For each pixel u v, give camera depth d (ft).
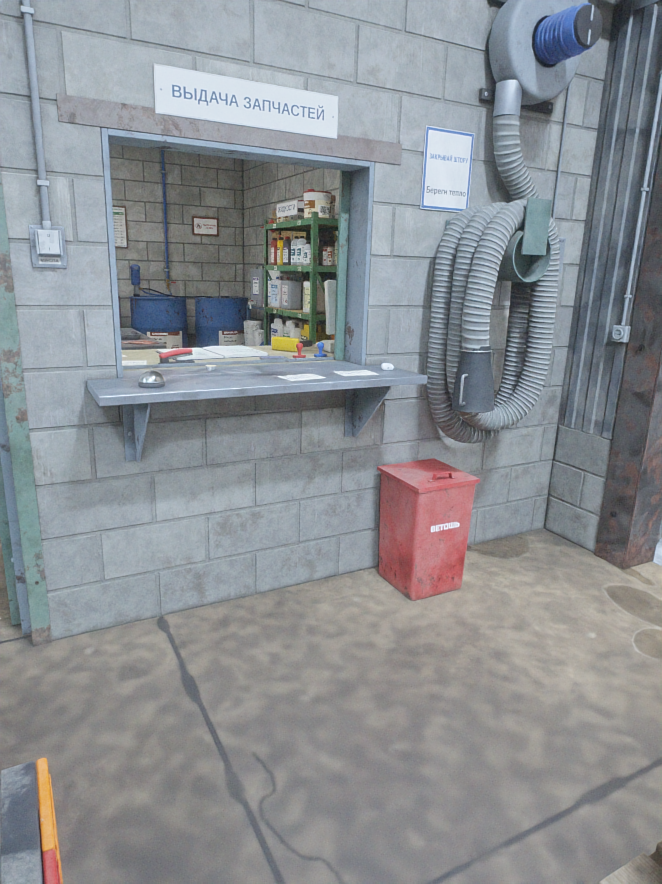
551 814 5.100
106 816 4.963
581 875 4.585
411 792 5.277
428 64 7.587
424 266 8.321
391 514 8.528
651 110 8.392
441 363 8.307
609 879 4.070
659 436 8.998
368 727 6.017
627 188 8.803
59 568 7.056
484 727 6.062
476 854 4.728
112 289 6.553
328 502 8.578
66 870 4.510
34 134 5.874
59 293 6.327
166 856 4.640
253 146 6.872
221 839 4.791
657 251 8.451
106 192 6.289
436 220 8.222
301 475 8.260
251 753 5.652
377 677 6.768
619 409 9.237
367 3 7.043
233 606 8.108
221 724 6.001
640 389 8.893
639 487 9.092
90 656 6.988
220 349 9.086
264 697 6.398
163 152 20.675
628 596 8.660
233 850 4.703
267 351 9.429
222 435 7.574
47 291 6.271
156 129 6.346
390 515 8.555
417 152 7.843
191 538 7.739
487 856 4.714
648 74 8.379
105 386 6.330
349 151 7.388
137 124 6.253
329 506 8.604
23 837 1.694
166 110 6.334
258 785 5.303
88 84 5.974
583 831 4.951
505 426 8.389
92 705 6.209
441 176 8.069
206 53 6.396
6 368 6.263
